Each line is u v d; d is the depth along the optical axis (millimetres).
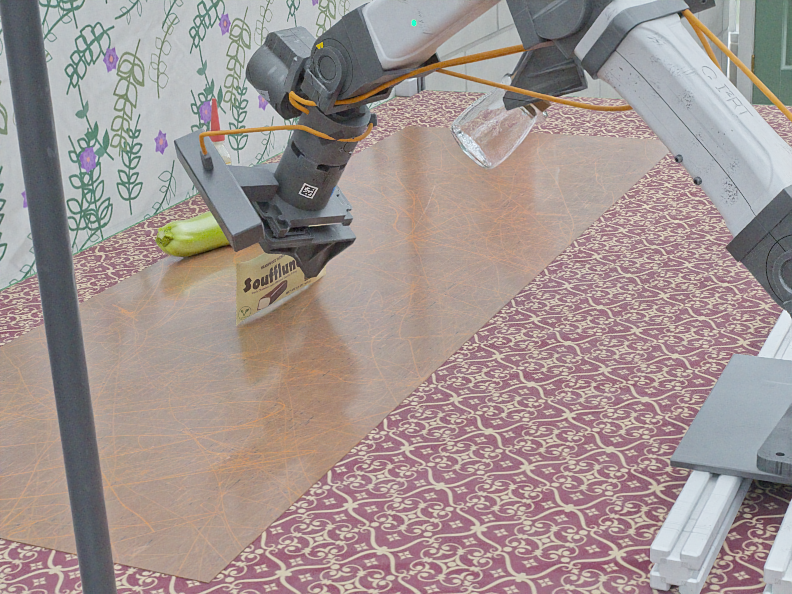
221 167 1251
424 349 1244
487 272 1432
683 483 987
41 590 894
